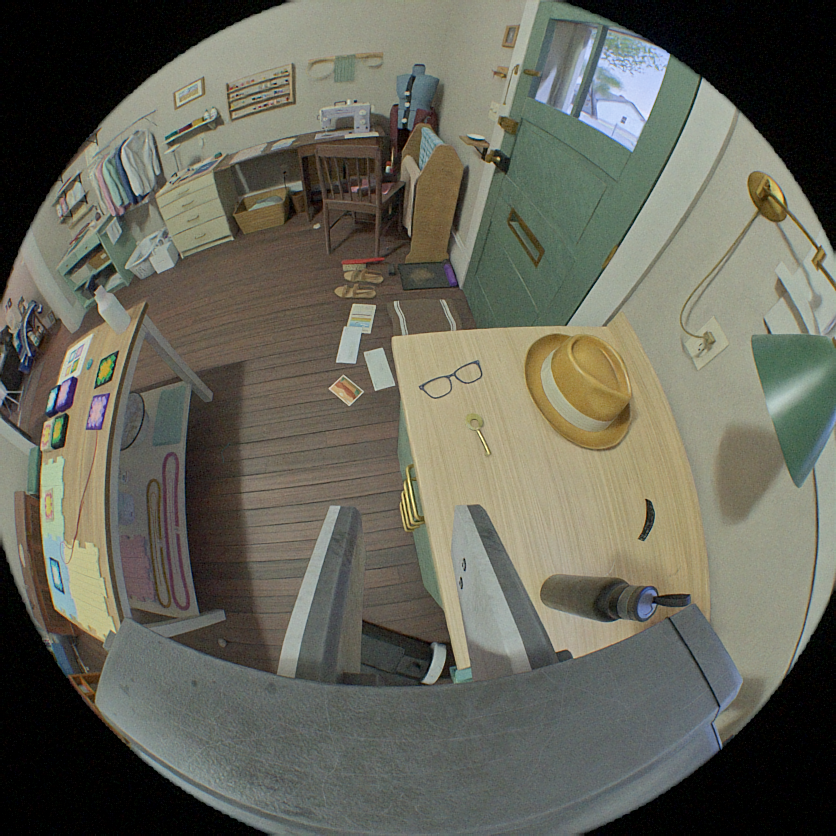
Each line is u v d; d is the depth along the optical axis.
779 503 0.265
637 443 0.611
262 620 1.080
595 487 0.561
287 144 1.429
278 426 1.444
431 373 0.618
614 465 0.583
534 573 0.489
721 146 0.150
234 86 0.792
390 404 1.550
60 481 0.462
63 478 0.479
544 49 0.363
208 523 1.213
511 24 0.325
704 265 0.392
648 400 0.636
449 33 0.723
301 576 1.194
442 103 1.371
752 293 0.288
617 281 0.669
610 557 0.507
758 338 0.162
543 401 0.617
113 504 0.575
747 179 0.150
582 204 0.694
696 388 0.506
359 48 0.852
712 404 0.464
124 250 1.536
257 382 1.521
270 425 1.441
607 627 0.449
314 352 1.622
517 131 0.815
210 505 1.248
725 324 0.386
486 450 0.563
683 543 0.520
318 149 1.158
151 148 0.850
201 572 1.111
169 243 1.717
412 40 0.836
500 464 0.561
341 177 2.084
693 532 0.491
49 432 0.485
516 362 0.651
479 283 1.619
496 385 0.623
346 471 1.401
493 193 1.184
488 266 1.462
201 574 1.107
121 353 0.688
